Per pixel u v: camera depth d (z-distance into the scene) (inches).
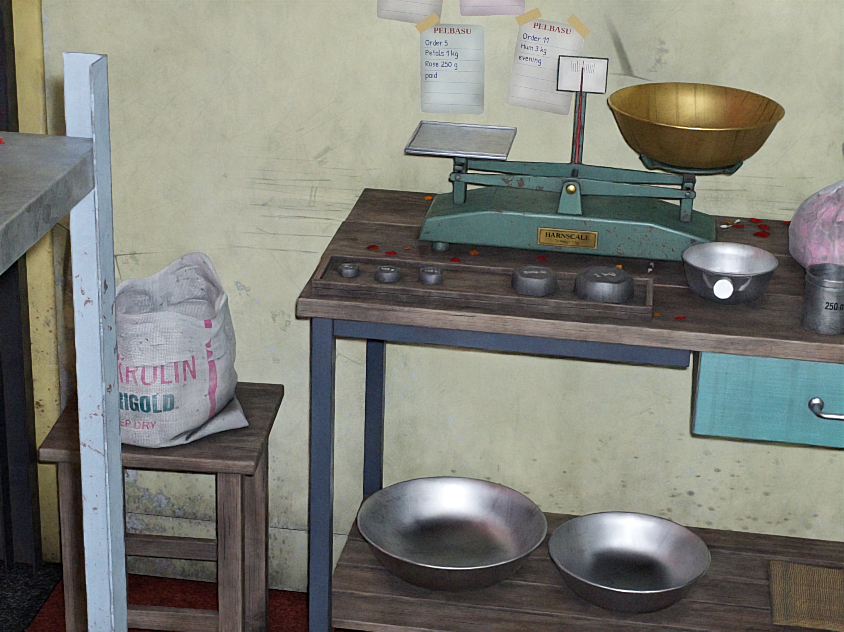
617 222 101.82
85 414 52.70
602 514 113.65
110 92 116.43
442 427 121.78
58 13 114.97
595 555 113.10
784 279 101.82
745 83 109.89
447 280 98.73
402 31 111.96
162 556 121.34
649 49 110.01
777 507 120.18
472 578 106.94
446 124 106.64
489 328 95.53
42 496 128.71
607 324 94.49
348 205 116.83
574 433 120.44
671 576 111.47
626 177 104.57
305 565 127.50
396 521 115.11
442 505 116.58
